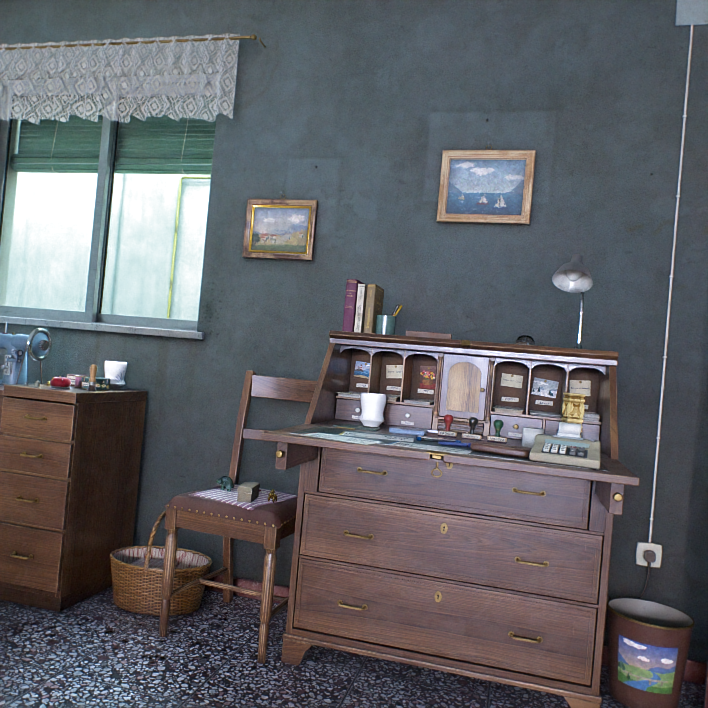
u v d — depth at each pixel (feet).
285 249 8.589
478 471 6.359
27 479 7.534
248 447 8.635
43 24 9.699
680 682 6.417
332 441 5.527
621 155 7.591
